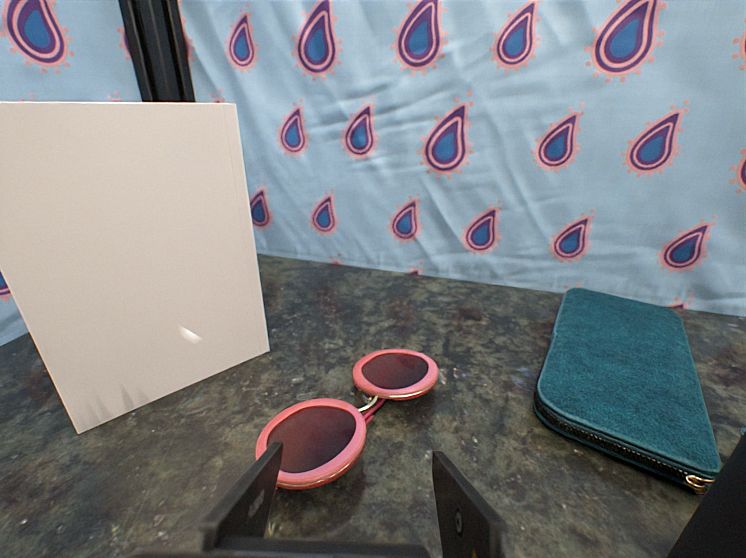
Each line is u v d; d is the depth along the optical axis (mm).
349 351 302
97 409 227
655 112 314
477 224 394
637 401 224
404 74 353
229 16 374
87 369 216
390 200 409
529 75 327
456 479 127
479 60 332
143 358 235
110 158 190
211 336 262
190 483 197
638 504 190
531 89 331
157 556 74
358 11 342
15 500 187
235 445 219
